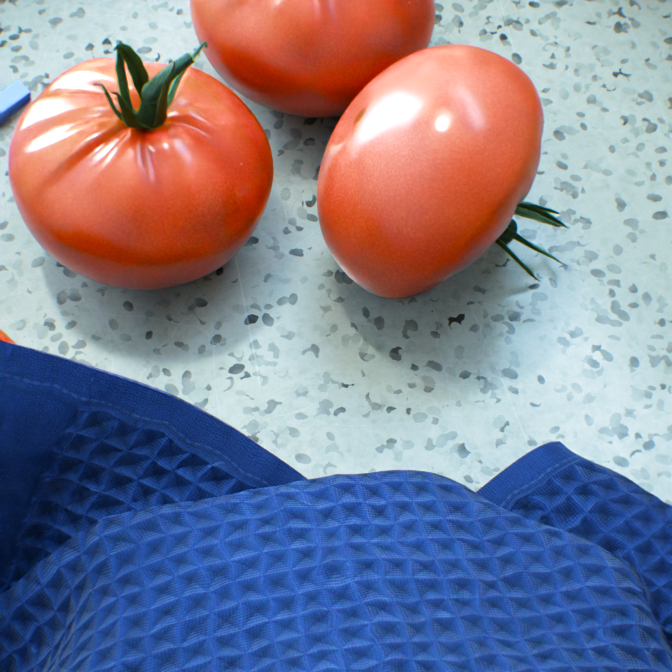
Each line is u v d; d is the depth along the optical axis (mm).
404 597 428
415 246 490
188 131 509
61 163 501
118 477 468
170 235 500
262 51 535
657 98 588
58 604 455
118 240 498
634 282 547
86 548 455
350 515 454
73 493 468
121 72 500
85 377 452
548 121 582
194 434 468
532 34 603
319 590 428
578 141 577
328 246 520
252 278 546
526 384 527
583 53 598
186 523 452
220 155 511
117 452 464
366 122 500
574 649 418
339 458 513
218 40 541
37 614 459
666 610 470
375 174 490
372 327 537
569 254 553
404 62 511
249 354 531
